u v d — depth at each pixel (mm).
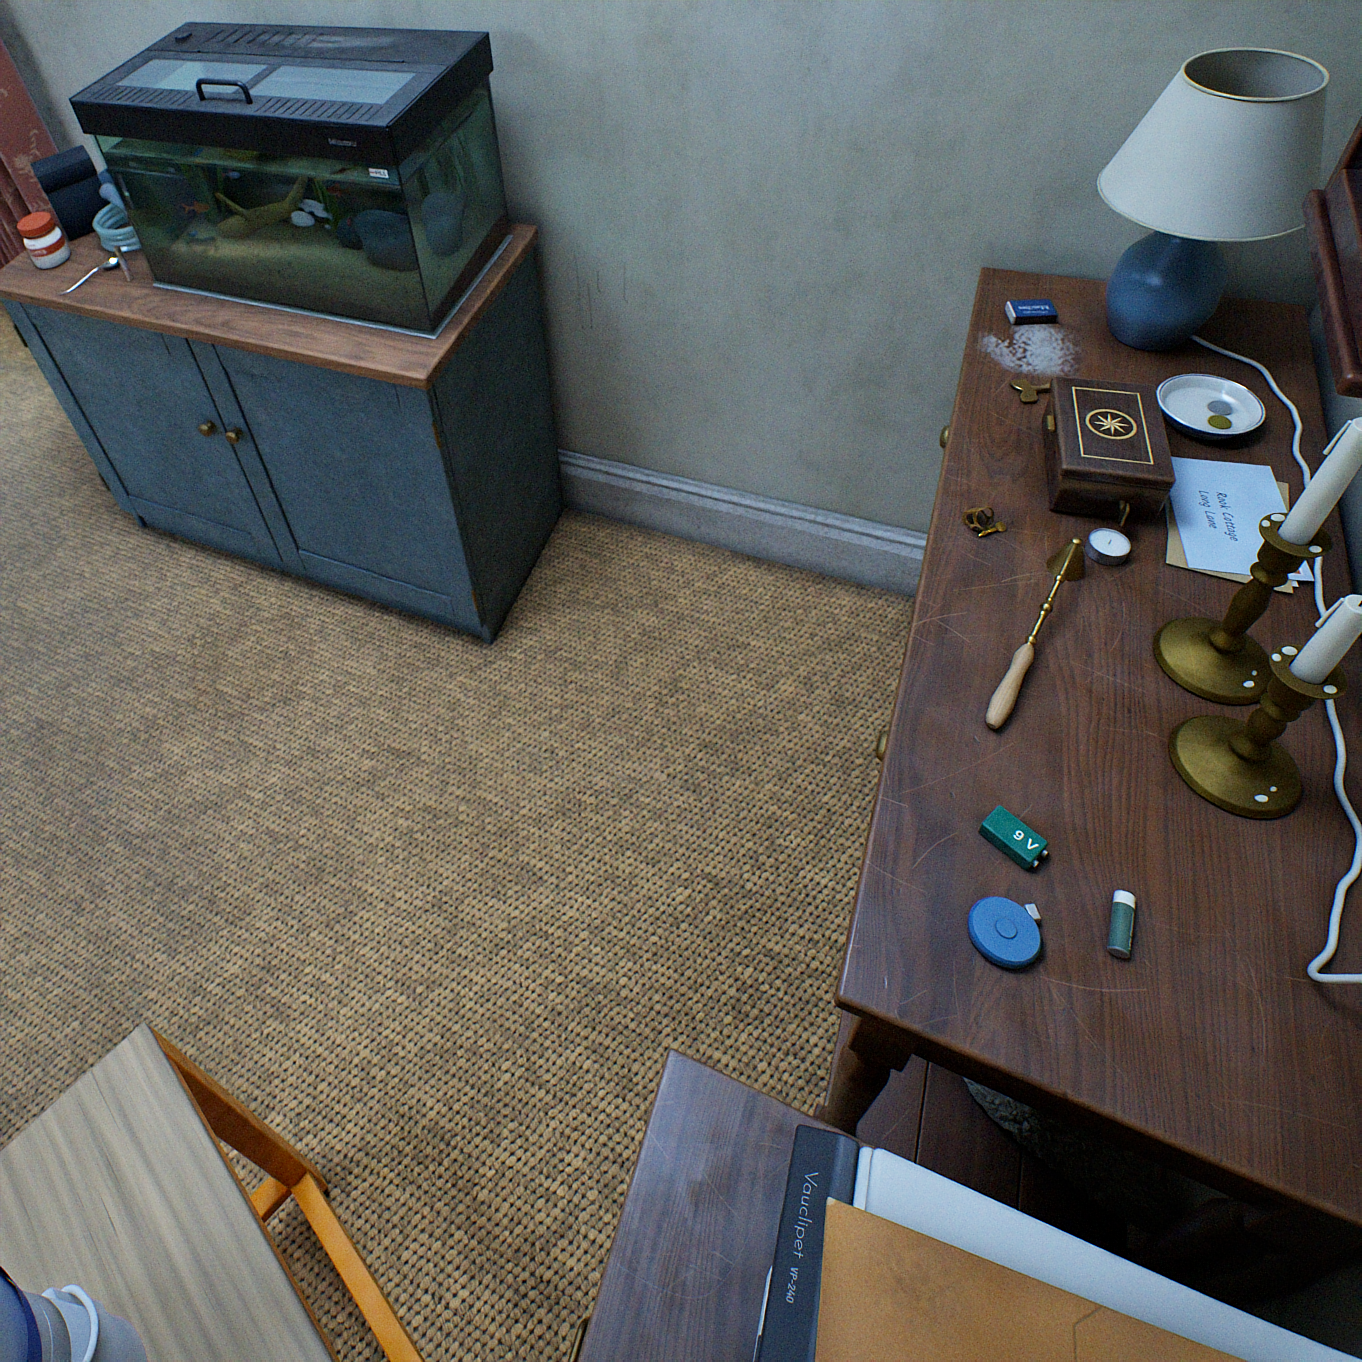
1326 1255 722
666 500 2082
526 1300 1256
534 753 1817
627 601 2038
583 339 1907
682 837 1661
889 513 1848
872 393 1683
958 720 911
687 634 1957
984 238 1413
